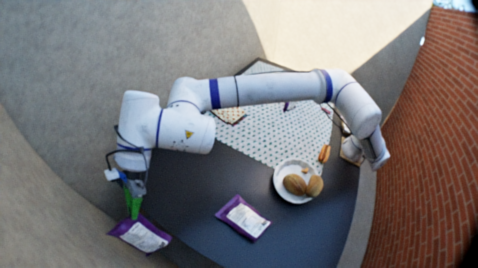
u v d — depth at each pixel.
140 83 0.848
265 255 0.592
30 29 0.229
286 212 0.744
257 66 1.775
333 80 0.483
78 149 0.634
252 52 1.892
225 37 1.314
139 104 0.389
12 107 0.264
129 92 0.390
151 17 0.693
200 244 0.643
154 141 0.411
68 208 0.405
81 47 0.472
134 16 0.612
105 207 0.901
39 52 0.308
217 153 1.009
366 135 0.418
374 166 0.659
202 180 0.887
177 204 0.785
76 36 0.426
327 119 1.221
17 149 0.246
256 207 0.777
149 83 0.903
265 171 0.923
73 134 0.587
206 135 0.428
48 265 0.099
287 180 0.803
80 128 0.616
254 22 1.610
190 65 1.130
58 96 0.462
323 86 0.490
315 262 0.518
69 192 0.545
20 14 0.160
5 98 0.225
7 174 0.142
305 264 0.523
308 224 0.680
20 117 0.309
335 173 0.878
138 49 0.735
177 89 0.515
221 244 0.645
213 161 0.971
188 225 0.710
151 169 0.920
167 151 1.012
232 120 1.169
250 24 1.558
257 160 0.975
